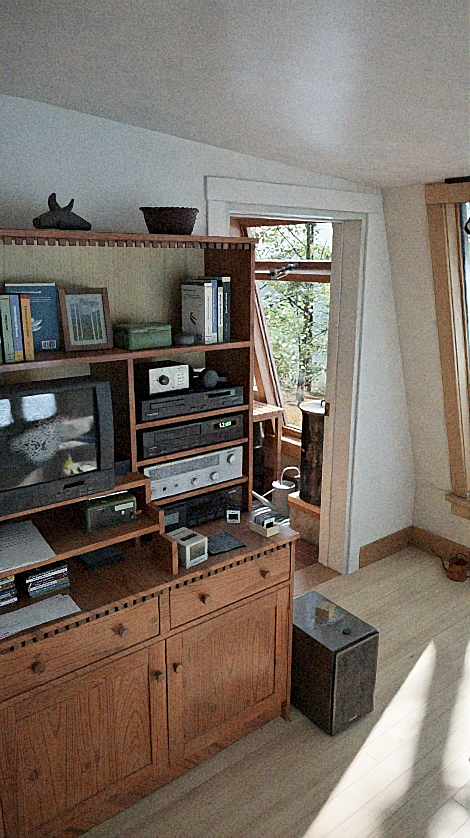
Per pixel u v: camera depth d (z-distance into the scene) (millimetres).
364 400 3335
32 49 1506
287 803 2067
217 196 2471
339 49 1404
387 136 2113
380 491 3632
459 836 1952
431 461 3667
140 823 1990
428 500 3795
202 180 2433
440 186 2815
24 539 1778
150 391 2053
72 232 1725
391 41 1342
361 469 3446
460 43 1327
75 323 1940
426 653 2862
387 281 3274
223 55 1489
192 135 2287
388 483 3667
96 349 1971
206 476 2240
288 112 1915
